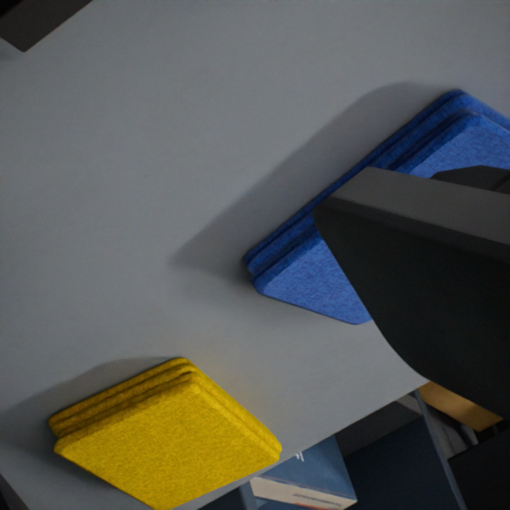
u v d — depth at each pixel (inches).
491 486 44.21
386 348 21.74
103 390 20.04
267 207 16.98
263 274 17.30
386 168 16.39
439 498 41.52
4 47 13.07
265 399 22.07
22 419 20.06
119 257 16.96
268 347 20.44
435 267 3.79
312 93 15.18
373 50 14.83
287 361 21.06
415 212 3.90
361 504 43.10
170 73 14.14
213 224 16.94
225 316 19.16
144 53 13.74
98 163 15.12
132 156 15.20
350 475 43.75
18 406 19.66
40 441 20.90
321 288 17.87
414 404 42.69
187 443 21.00
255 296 18.91
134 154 15.18
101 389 19.99
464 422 90.07
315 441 24.31
